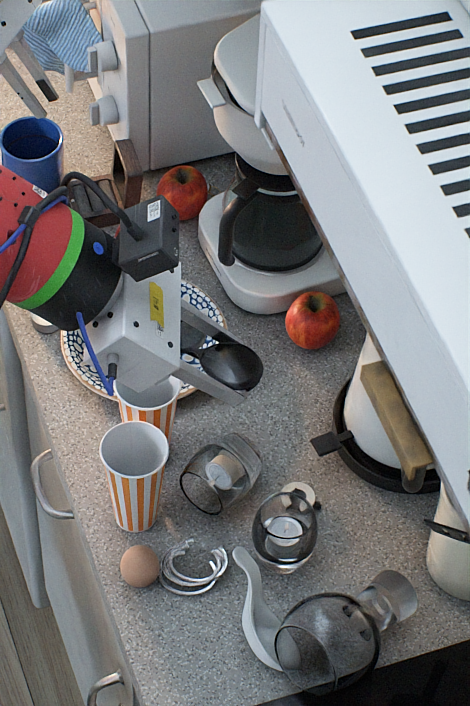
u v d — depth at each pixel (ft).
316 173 4.023
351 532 6.390
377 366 3.919
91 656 7.804
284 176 6.685
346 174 3.819
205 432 6.651
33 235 5.060
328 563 6.306
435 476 6.499
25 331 6.929
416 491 6.233
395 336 3.765
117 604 6.175
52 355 6.858
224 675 6.012
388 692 5.966
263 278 6.954
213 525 6.393
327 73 3.956
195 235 7.269
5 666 9.267
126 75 6.952
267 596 6.213
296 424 6.686
